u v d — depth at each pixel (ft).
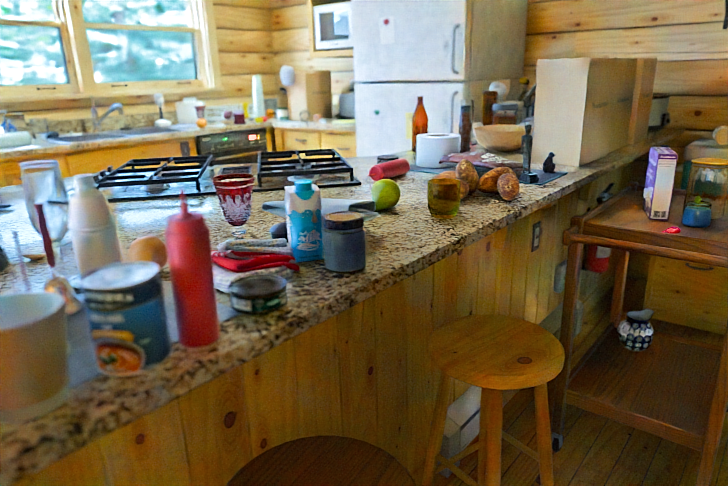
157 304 2.082
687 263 8.091
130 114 12.445
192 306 2.193
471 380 3.906
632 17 9.453
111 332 1.996
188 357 2.185
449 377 4.444
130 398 1.923
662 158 5.034
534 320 7.296
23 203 5.072
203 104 13.001
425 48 9.364
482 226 3.888
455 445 5.468
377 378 4.514
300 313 2.556
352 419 4.333
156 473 2.953
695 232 4.810
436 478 5.583
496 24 9.570
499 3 9.522
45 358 1.776
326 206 3.531
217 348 2.250
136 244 3.053
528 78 10.898
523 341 4.321
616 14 9.590
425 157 6.180
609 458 5.790
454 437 5.415
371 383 4.456
